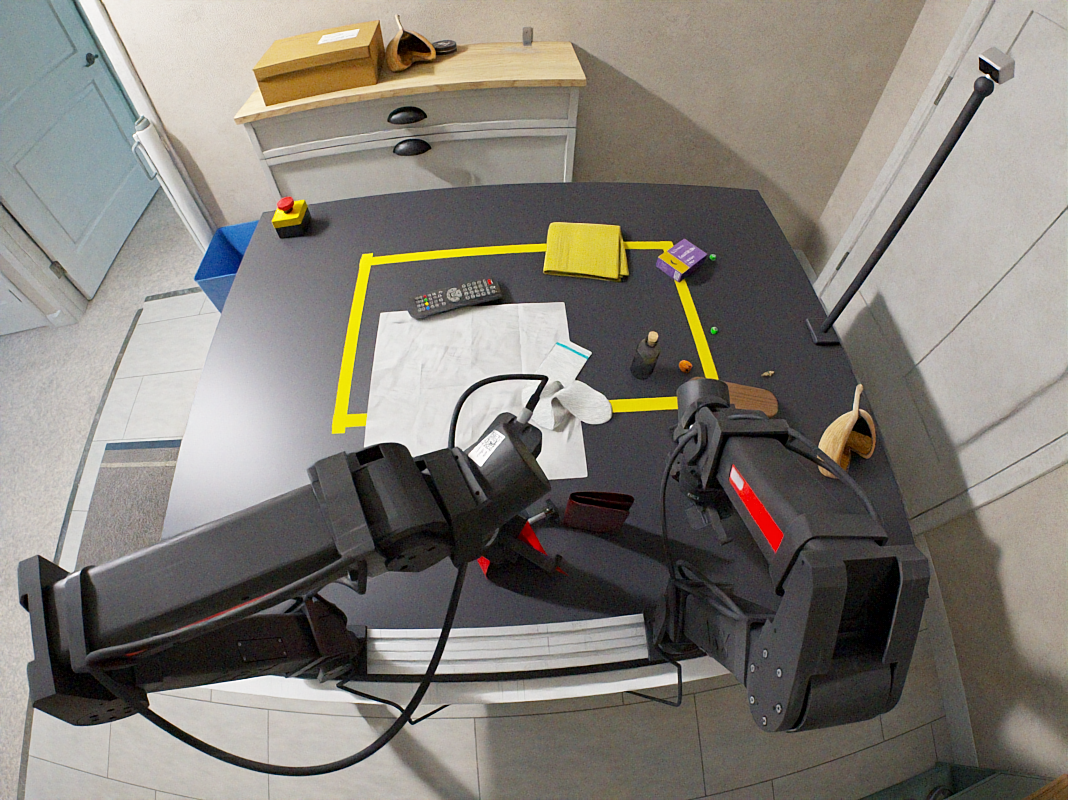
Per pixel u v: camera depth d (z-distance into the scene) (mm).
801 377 823
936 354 1229
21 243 1422
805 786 1008
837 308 803
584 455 743
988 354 1020
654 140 1461
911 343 1330
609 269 924
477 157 1207
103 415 1569
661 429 767
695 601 437
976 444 1072
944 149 483
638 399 794
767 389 808
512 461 329
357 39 930
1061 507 783
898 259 1350
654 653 566
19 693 1009
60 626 180
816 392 807
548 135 1156
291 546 247
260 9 938
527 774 1063
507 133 1142
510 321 869
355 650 470
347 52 907
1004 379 970
